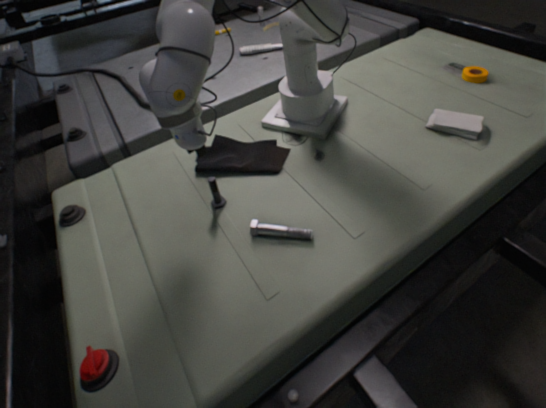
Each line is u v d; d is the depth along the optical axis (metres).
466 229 0.720
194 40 0.523
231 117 0.985
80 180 0.840
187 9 0.520
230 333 0.519
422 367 0.942
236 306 0.551
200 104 0.652
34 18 1.971
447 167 0.740
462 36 1.304
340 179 0.746
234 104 1.072
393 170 0.750
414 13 1.444
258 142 0.860
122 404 0.463
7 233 0.694
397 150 0.799
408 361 0.957
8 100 1.171
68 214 0.726
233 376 0.475
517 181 0.773
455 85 0.987
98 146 0.949
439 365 0.942
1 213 0.741
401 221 0.644
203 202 0.737
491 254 0.690
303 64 0.829
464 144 0.790
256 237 0.651
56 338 0.671
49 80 2.675
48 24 1.644
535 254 0.643
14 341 0.529
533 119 0.833
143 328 0.543
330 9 0.659
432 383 0.912
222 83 1.137
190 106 0.558
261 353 0.494
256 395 0.512
